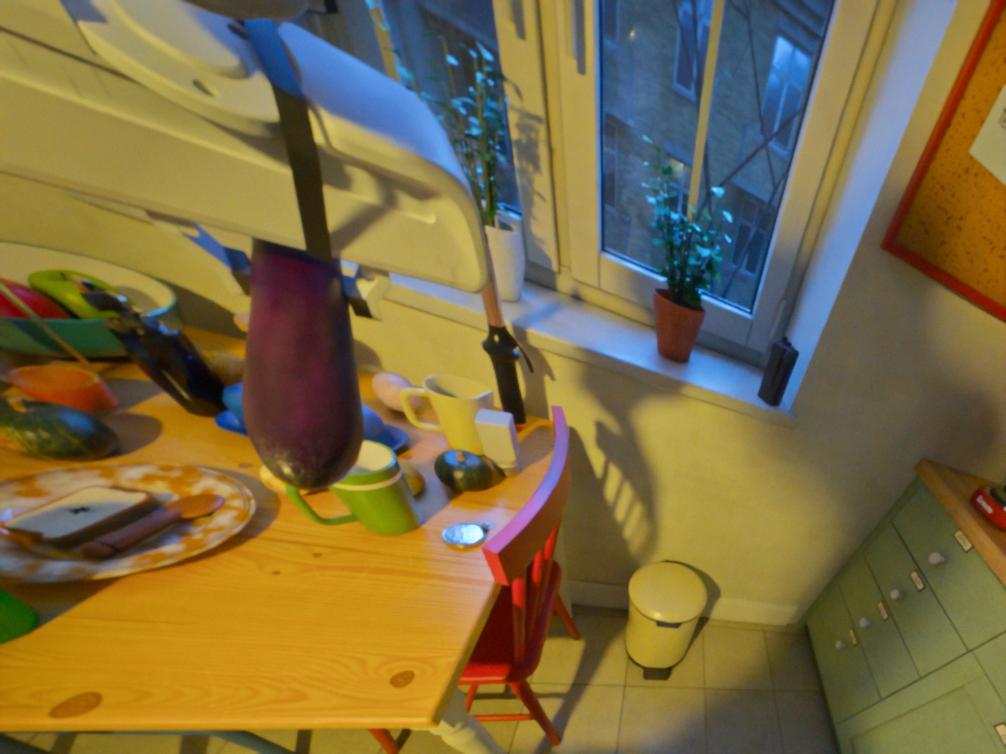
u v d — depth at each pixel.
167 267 0.516
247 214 0.169
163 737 0.743
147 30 0.126
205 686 0.297
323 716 0.311
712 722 1.178
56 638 0.285
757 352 0.905
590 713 1.064
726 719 1.202
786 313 0.843
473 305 0.583
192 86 0.131
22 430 0.336
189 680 0.296
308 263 0.202
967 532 0.771
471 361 0.650
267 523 0.399
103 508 0.339
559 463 0.489
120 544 0.324
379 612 0.380
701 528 1.057
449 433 0.544
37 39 0.118
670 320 0.675
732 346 0.888
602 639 1.232
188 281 0.530
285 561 0.380
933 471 0.884
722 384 0.755
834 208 0.676
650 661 1.160
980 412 0.838
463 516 0.497
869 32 0.553
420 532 0.458
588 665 1.156
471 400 0.517
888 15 0.543
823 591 1.395
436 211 0.194
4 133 0.129
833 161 0.657
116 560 0.319
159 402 0.447
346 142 0.156
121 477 0.364
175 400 0.436
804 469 0.921
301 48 0.151
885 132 0.529
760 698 1.300
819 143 0.625
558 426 0.544
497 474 0.571
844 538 1.160
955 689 0.790
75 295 0.429
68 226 0.477
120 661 0.290
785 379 0.737
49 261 0.460
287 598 0.359
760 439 0.838
